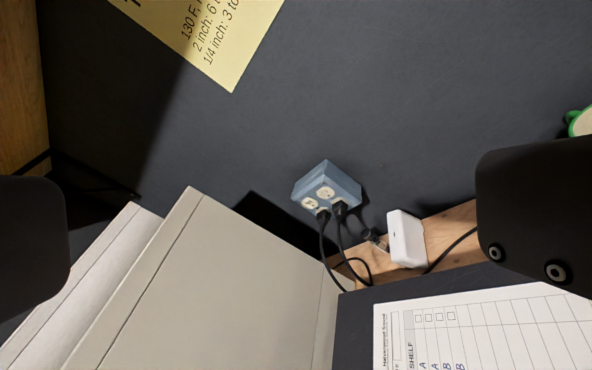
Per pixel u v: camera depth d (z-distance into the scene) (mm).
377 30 316
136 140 553
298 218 640
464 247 418
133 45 396
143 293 310
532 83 323
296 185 528
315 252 746
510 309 232
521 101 341
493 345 228
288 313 416
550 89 324
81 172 691
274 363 365
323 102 400
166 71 417
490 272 262
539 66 309
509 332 224
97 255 383
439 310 281
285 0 313
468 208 450
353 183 496
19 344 296
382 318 332
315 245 717
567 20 274
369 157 459
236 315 364
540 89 326
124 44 398
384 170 473
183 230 375
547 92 327
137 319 294
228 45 365
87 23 386
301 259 488
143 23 367
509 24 286
